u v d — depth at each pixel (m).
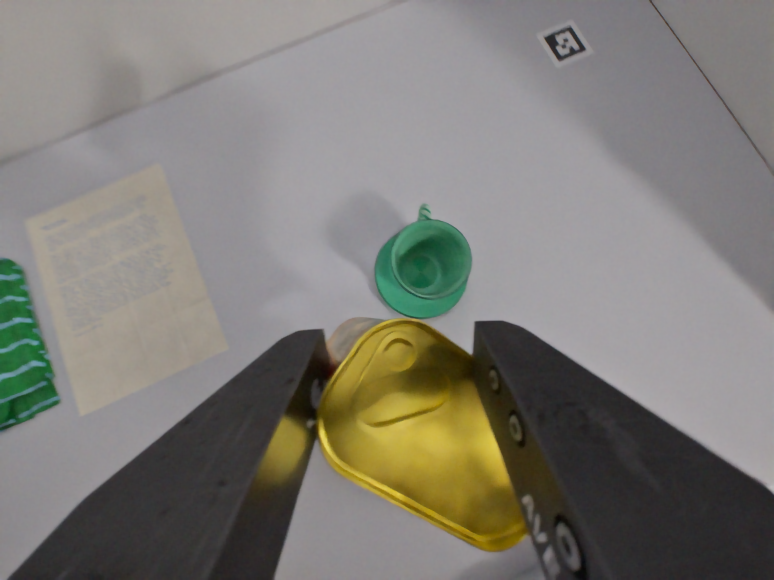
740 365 0.323
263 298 0.342
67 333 0.339
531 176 0.360
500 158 0.364
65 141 0.377
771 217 0.348
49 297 0.346
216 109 0.380
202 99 0.383
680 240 0.345
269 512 0.054
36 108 0.335
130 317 0.341
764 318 0.330
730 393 0.319
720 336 0.328
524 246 0.347
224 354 0.333
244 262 0.349
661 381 0.322
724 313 0.332
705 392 0.319
